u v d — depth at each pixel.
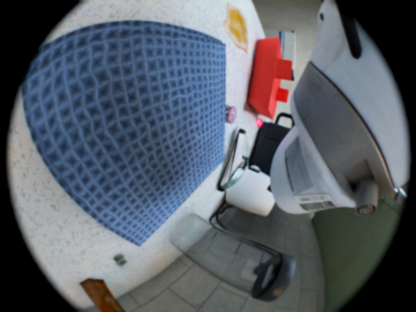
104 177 0.055
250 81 0.222
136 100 0.058
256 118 0.362
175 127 0.092
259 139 0.429
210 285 0.172
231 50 0.128
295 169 0.051
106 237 0.070
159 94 0.069
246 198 0.292
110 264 0.072
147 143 0.076
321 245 0.273
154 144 0.081
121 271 0.086
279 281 0.077
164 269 0.187
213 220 0.351
